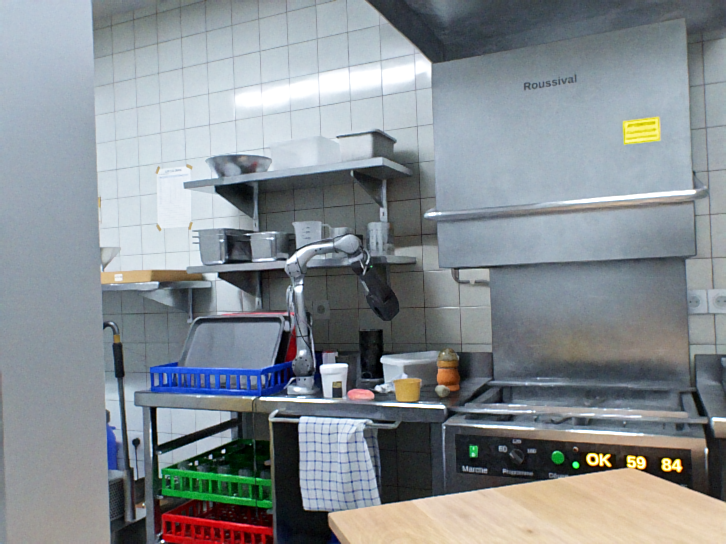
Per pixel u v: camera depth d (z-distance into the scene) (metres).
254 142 2.980
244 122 3.002
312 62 2.852
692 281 2.240
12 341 0.140
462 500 1.420
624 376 2.247
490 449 1.786
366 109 2.746
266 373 2.302
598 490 1.452
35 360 0.145
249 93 2.989
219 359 2.527
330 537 2.572
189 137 3.134
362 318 2.760
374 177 2.620
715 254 2.210
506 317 2.414
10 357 0.140
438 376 2.251
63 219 0.154
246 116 2.997
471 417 1.938
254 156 2.688
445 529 1.259
